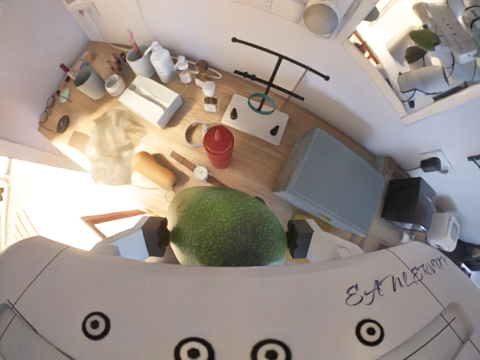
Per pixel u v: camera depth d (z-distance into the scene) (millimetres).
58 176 969
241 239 78
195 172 437
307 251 92
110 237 63
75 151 387
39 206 897
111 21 297
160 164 405
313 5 129
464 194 358
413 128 327
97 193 1044
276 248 83
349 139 522
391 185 465
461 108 172
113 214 567
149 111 388
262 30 290
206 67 369
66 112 379
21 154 291
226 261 75
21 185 831
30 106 268
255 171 470
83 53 378
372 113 379
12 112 183
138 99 384
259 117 466
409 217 357
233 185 460
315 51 293
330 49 270
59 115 372
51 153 485
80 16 227
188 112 452
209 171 453
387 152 490
